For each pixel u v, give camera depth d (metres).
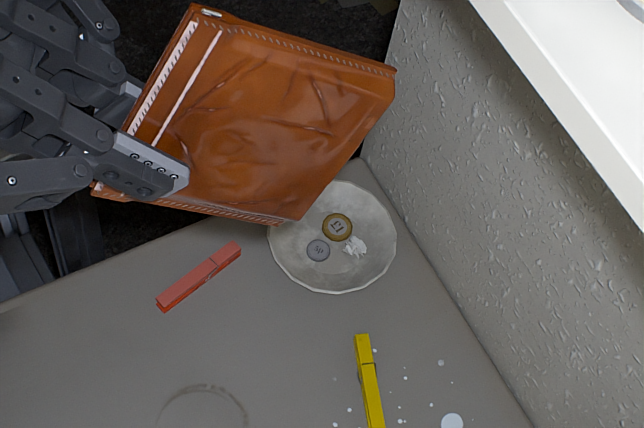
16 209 0.361
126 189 0.397
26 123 0.365
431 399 0.697
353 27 2.022
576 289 0.585
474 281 0.703
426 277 0.743
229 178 0.427
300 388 0.691
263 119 0.405
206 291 0.719
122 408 0.671
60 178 0.356
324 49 0.389
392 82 0.411
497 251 0.655
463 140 0.640
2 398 0.666
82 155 0.372
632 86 0.295
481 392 0.703
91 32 0.393
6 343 0.685
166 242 0.735
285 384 0.691
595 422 0.624
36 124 0.361
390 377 0.702
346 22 2.026
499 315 0.688
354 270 0.735
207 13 0.362
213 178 0.425
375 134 0.761
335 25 2.019
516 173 0.596
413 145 0.709
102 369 0.683
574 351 0.614
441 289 0.739
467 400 0.699
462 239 0.695
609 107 0.290
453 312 0.731
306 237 0.746
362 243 0.735
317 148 0.425
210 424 0.672
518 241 0.625
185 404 0.677
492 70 0.577
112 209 1.763
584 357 0.606
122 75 0.393
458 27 0.593
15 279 1.519
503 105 0.581
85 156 0.373
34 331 0.692
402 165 0.738
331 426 0.680
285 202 0.447
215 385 0.686
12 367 0.678
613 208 0.522
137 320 0.703
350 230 0.748
